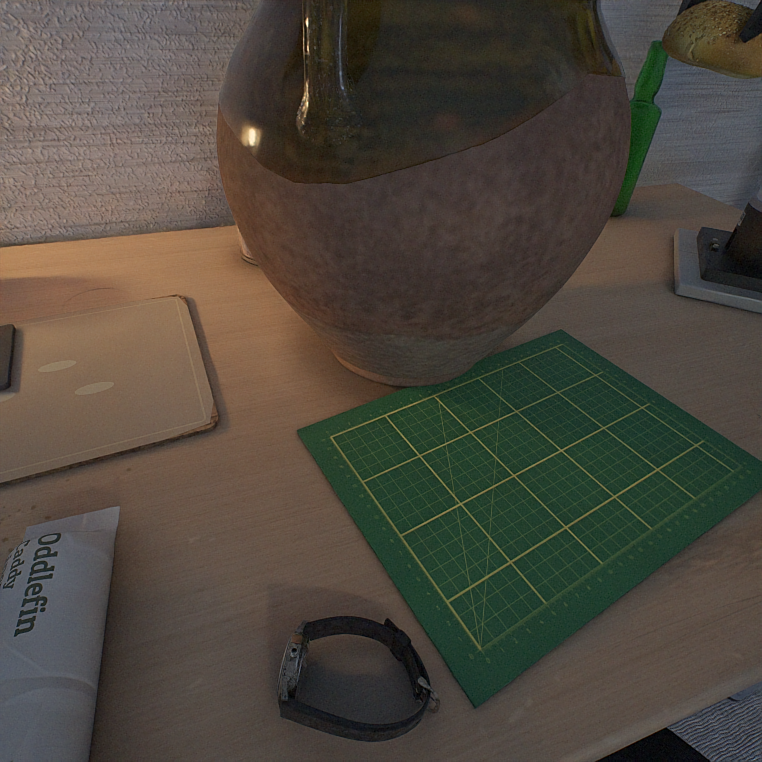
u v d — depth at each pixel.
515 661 0.262
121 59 0.561
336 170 0.258
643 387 0.444
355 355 0.395
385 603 0.287
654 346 0.501
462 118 0.243
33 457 0.356
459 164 0.250
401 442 0.381
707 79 0.829
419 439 0.384
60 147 0.593
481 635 0.272
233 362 0.456
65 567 0.246
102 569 0.263
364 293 0.305
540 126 0.253
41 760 0.189
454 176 0.252
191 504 0.335
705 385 0.455
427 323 0.321
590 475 0.363
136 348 0.460
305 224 0.283
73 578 0.244
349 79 0.244
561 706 0.250
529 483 0.355
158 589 0.289
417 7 0.239
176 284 0.561
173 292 0.548
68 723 0.204
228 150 0.306
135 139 0.613
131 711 0.242
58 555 0.248
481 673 0.257
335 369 0.453
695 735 0.873
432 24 0.240
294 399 0.420
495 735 0.239
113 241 0.640
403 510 0.333
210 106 0.618
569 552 0.314
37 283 0.552
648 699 0.254
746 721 0.892
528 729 0.242
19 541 0.309
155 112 0.603
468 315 0.318
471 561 0.306
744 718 0.896
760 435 0.407
